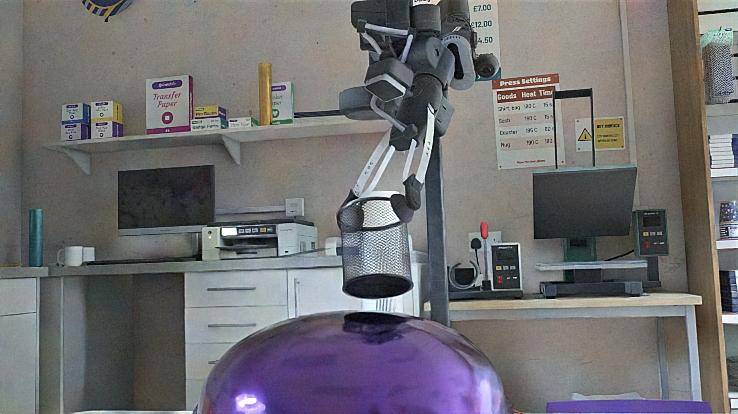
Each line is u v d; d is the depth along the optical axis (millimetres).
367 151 3395
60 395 2974
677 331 3056
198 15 3630
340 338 705
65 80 3753
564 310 2581
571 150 3206
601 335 3117
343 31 3468
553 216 2869
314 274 2797
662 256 3093
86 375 3156
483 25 3329
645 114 3155
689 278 3024
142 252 3585
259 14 3563
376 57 1152
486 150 3282
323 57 3477
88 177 3680
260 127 3234
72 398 3049
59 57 3772
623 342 3096
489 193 3264
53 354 2994
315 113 3208
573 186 2734
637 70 3177
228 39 3586
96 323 3252
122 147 3552
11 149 3695
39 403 2989
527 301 2588
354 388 649
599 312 2556
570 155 3205
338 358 675
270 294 2826
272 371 679
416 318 794
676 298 2488
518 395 3166
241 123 3323
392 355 684
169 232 3390
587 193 2754
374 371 662
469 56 1415
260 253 3016
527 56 3280
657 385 3055
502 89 3287
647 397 3059
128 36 3700
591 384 3108
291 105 3317
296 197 3447
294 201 3416
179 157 3587
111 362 3355
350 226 854
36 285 2951
